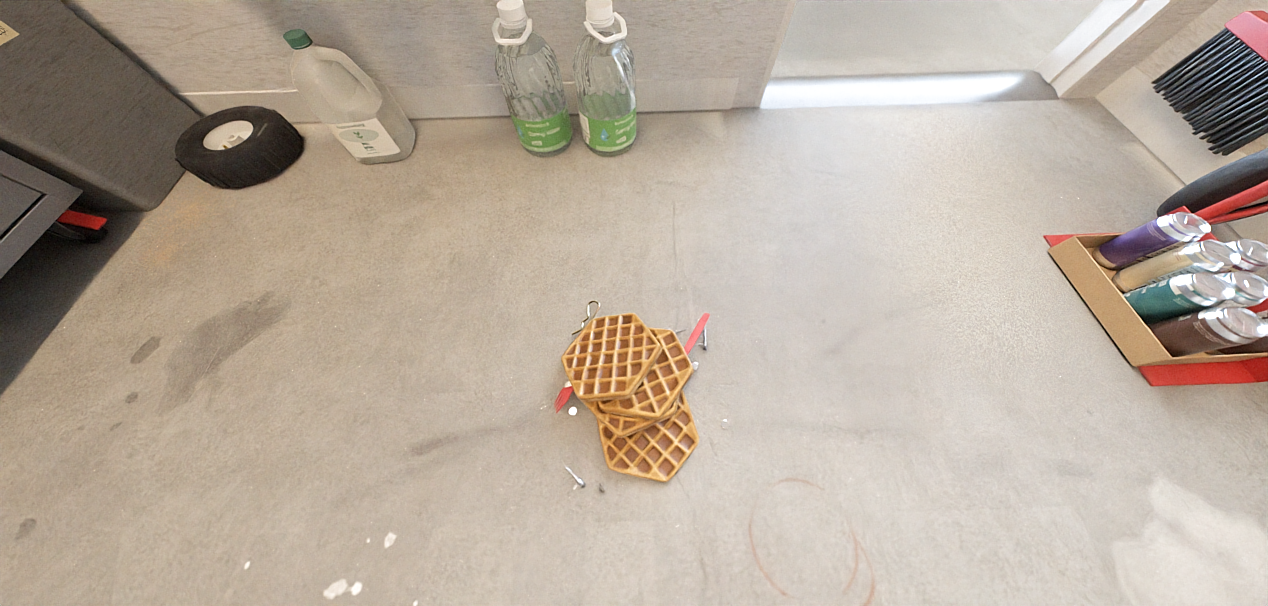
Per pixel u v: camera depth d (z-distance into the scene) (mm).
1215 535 499
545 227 773
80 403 604
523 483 540
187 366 633
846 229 761
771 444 561
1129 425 568
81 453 567
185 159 776
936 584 477
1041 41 1096
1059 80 959
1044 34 1114
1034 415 577
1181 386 597
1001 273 705
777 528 509
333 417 589
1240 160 616
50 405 603
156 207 814
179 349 649
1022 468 541
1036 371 611
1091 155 858
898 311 668
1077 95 958
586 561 493
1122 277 662
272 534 512
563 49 813
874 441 562
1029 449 554
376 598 477
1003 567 485
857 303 677
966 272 707
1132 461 544
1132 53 860
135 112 777
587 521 515
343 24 754
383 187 835
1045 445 556
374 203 812
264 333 662
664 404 514
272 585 485
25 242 632
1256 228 721
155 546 507
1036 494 525
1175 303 561
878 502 522
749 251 737
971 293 684
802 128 917
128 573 493
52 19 666
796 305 677
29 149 643
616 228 769
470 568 491
